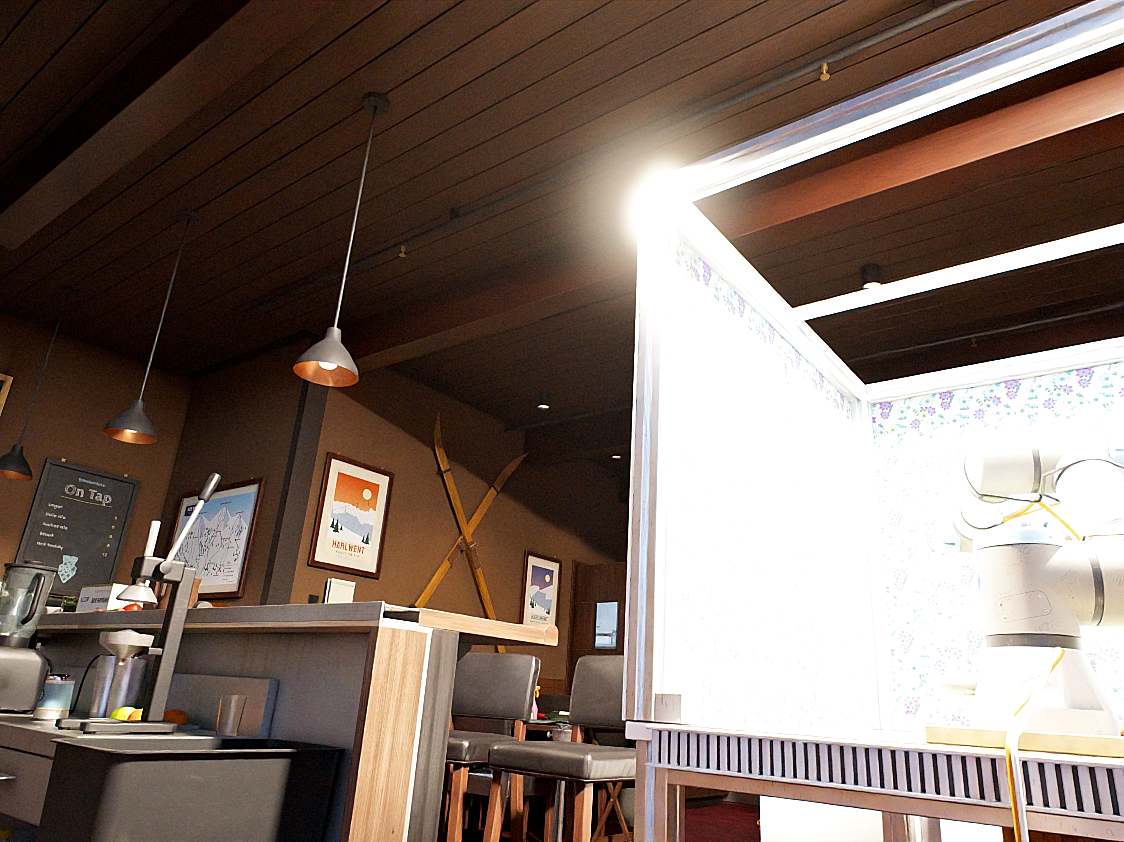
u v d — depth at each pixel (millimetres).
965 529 1168
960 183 2890
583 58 2797
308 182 3585
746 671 1251
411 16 2668
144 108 2773
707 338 1340
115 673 2259
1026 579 803
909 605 1758
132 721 1857
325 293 4590
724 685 1184
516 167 3394
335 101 3078
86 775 1423
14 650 2308
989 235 3654
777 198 3237
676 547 1137
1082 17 892
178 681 2247
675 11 2584
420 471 5684
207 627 2042
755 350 1506
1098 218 3485
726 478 1309
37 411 5163
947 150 2843
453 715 3110
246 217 3887
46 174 3184
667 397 1112
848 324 4562
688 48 2726
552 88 2943
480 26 2690
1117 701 1480
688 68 2811
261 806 1587
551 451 6478
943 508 1778
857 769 762
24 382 5130
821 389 1788
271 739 1906
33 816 1629
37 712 2033
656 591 998
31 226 3561
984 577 840
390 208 3740
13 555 4924
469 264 4183
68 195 3310
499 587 6160
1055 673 760
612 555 7512
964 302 4246
